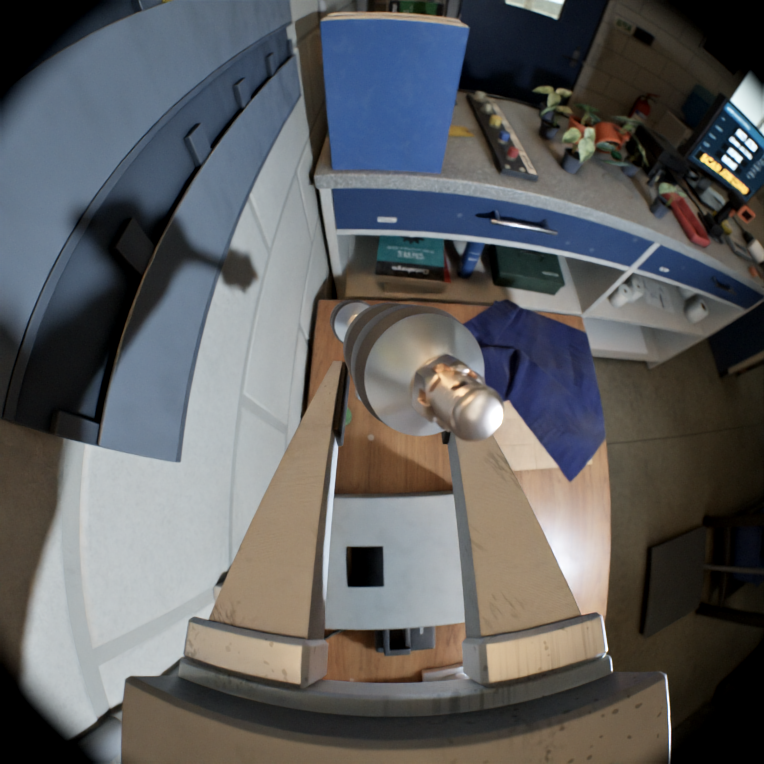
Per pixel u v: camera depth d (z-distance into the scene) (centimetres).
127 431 12.5
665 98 110.5
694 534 108.6
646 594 103.7
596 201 53.9
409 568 38.4
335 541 39.2
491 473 8.2
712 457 130.6
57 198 6.2
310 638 5.4
